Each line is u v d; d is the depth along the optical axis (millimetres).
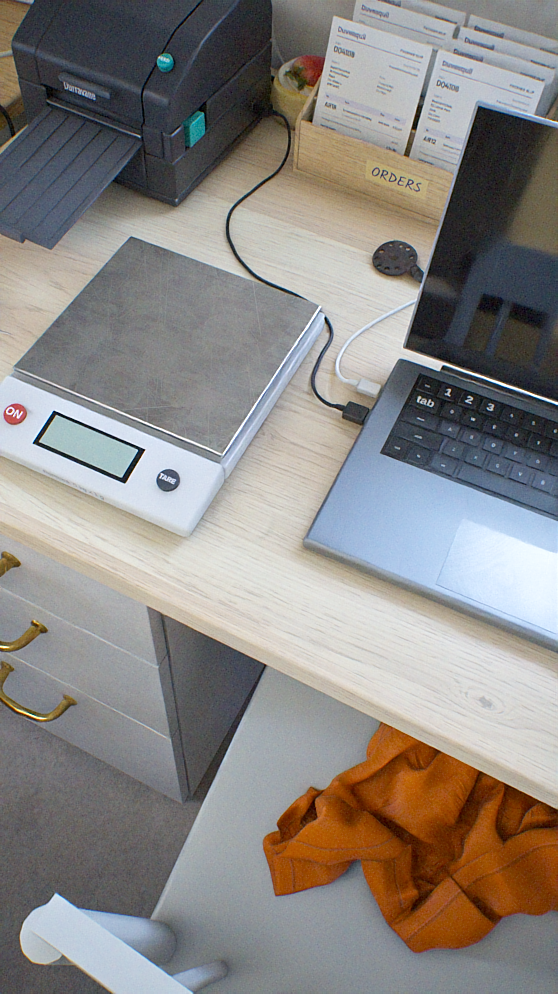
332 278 866
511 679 634
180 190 900
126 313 782
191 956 781
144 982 399
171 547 687
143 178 901
